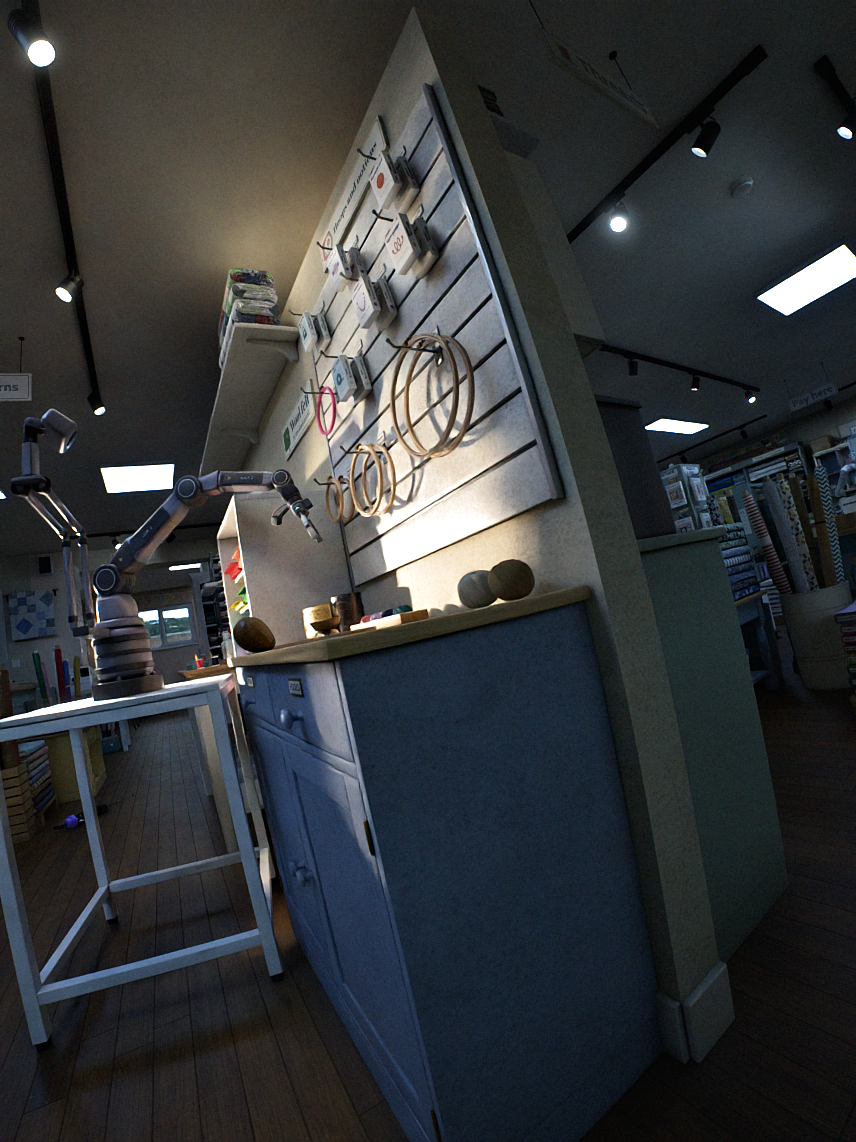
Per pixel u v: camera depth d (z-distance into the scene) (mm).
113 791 3123
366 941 627
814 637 2125
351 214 1294
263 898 1032
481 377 888
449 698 599
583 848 646
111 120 1208
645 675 730
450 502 1025
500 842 585
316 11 1062
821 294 2889
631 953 646
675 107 1495
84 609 8753
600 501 767
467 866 556
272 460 2323
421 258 957
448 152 869
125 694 1199
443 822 556
